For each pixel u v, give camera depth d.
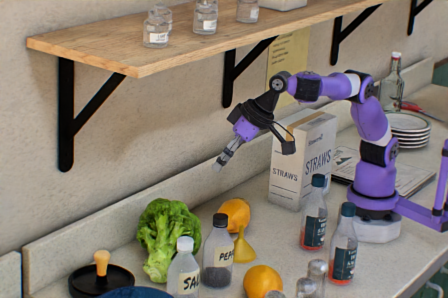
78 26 1.680
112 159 1.886
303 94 1.652
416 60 3.233
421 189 2.335
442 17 3.344
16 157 1.644
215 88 2.151
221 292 1.767
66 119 1.721
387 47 2.976
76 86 1.731
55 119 1.705
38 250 1.694
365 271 1.891
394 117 2.697
